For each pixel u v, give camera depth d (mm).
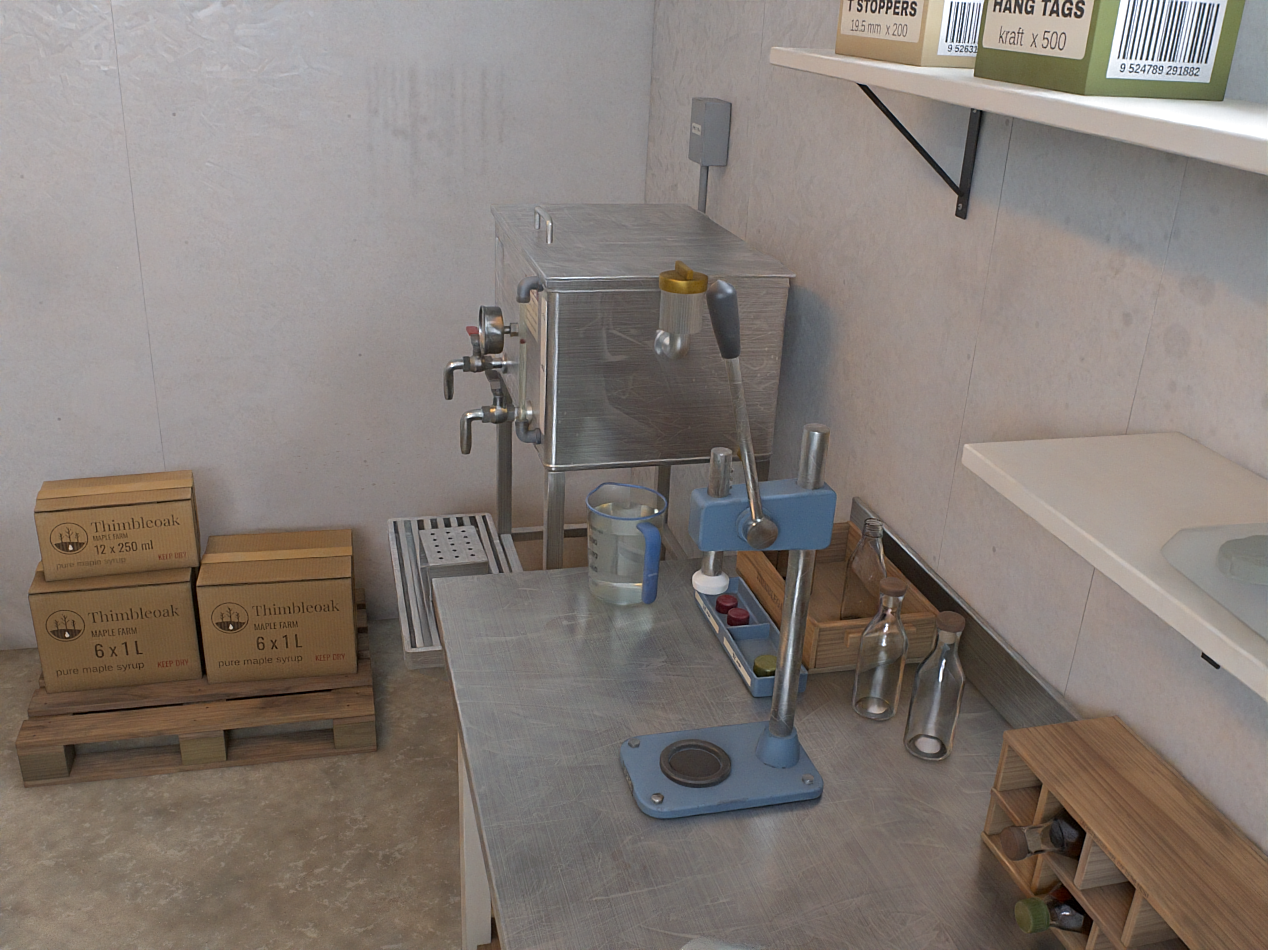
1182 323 1137
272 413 3025
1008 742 1192
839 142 1877
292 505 3141
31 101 2592
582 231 2067
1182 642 1163
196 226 2791
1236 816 1101
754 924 1126
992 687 1491
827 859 1215
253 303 2899
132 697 2718
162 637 2729
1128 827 1064
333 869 2407
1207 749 1135
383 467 3163
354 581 2988
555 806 1275
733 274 1814
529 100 2868
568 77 2869
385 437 3130
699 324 1762
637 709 1453
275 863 2414
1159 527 930
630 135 2966
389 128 2812
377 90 2770
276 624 2755
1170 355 1157
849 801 1305
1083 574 1318
